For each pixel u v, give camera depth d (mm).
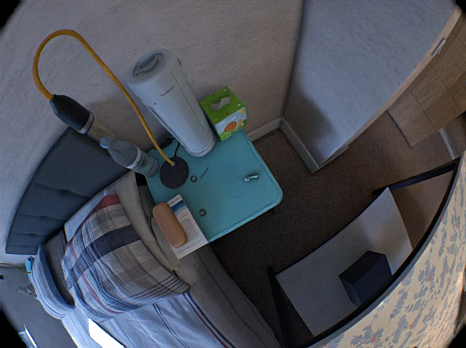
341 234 890
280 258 1099
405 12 132
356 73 440
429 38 120
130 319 500
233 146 625
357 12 265
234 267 1111
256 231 1168
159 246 585
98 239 445
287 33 536
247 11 390
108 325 479
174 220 516
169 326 487
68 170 424
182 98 342
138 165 513
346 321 258
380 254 684
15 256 447
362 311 249
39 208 407
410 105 977
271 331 756
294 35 558
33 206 367
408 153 1177
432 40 115
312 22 449
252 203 566
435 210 965
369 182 1165
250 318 710
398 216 853
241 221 554
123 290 397
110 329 471
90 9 157
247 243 1151
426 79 659
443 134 1108
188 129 440
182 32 374
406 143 1205
